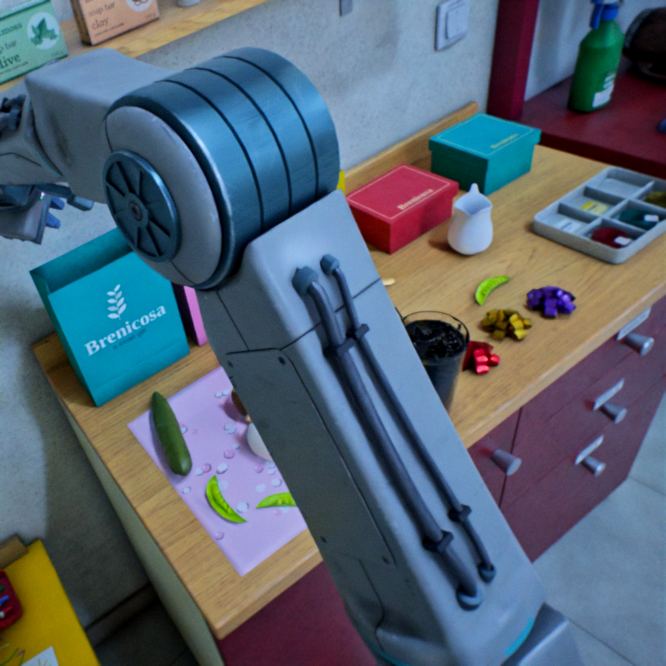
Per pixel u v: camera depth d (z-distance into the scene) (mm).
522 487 1094
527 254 1030
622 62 1451
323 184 285
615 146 1204
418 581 282
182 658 1515
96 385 957
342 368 270
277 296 265
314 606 856
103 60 359
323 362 271
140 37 683
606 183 1120
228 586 719
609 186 1111
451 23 1188
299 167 270
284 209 274
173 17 714
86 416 976
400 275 1061
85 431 953
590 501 1411
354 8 1070
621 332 971
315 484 312
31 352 1059
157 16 718
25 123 371
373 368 279
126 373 978
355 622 355
